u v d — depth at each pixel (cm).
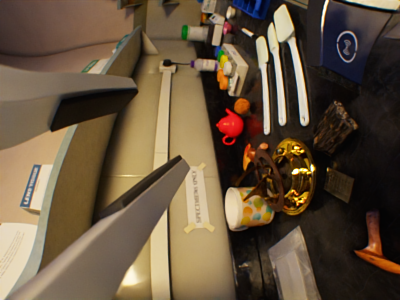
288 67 30.3
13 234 21.4
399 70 11.3
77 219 33.3
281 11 25.8
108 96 5.0
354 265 14.8
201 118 70.6
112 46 111.0
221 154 58.6
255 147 46.0
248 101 49.9
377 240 12.0
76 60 96.3
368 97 14.1
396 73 11.5
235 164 57.0
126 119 65.2
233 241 42.7
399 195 11.4
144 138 60.8
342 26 11.7
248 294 34.8
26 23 88.5
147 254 39.7
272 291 32.1
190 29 95.8
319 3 11.4
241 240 43.0
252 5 35.6
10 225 22.0
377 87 12.9
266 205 34.4
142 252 39.8
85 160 39.3
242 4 39.2
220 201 50.9
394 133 11.7
